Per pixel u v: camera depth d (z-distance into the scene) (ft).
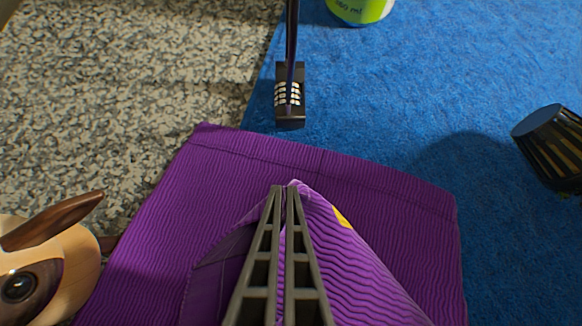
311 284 0.266
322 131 0.807
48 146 0.798
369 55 0.882
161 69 0.875
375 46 0.892
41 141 0.802
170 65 0.880
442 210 0.733
